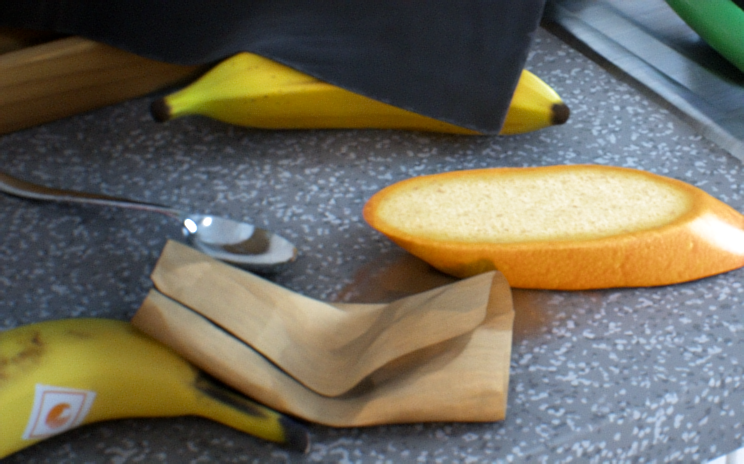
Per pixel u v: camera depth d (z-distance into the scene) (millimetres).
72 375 715
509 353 772
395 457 725
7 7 963
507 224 819
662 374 772
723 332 797
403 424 741
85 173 885
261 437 732
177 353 734
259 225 853
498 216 824
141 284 813
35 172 884
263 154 903
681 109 942
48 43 916
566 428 742
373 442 732
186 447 726
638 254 815
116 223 851
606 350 784
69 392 715
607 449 752
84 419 724
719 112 941
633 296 816
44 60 907
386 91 902
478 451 729
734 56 980
